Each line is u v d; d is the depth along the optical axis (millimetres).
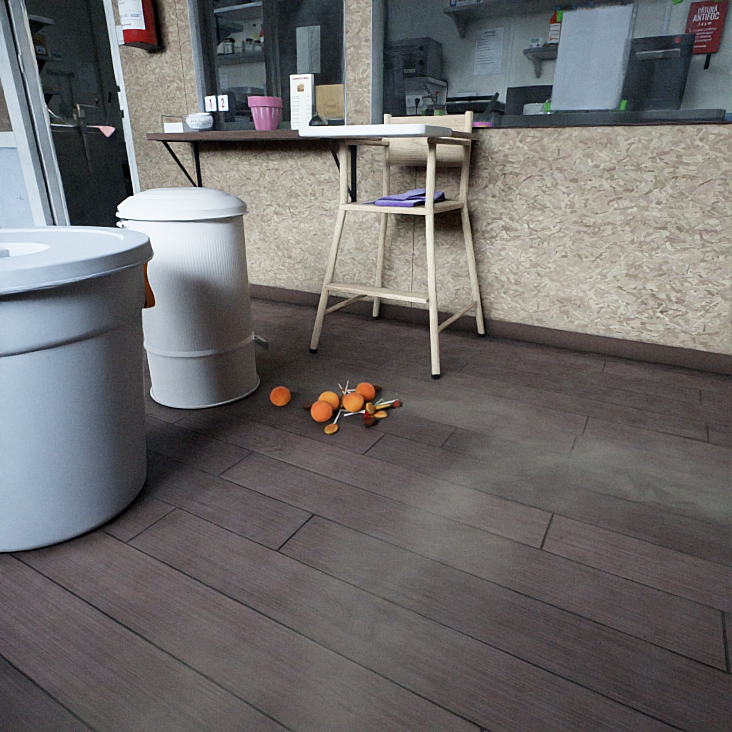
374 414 1471
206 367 1478
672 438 1368
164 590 881
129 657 763
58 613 835
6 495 888
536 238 1940
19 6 2952
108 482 1000
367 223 2265
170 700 703
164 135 2330
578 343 1984
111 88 5838
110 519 1041
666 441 1353
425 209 1634
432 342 1703
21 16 2969
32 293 769
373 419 1419
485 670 746
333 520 1053
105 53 5710
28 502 907
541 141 1825
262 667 749
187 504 1099
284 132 2023
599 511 1084
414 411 1506
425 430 1402
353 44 2038
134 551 967
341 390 1639
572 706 698
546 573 921
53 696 707
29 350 798
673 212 1703
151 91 2617
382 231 2116
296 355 1926
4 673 738
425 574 917
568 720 680
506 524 1044
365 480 1183
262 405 1538
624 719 682
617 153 1726
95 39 5715
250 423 1433
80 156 3570
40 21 3227
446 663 756
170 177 2746
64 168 3492
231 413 1489
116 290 892
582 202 1825
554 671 745
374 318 2349
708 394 1625
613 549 978
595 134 1739
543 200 1885
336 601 861
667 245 1742
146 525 1035
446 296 2196
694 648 781
